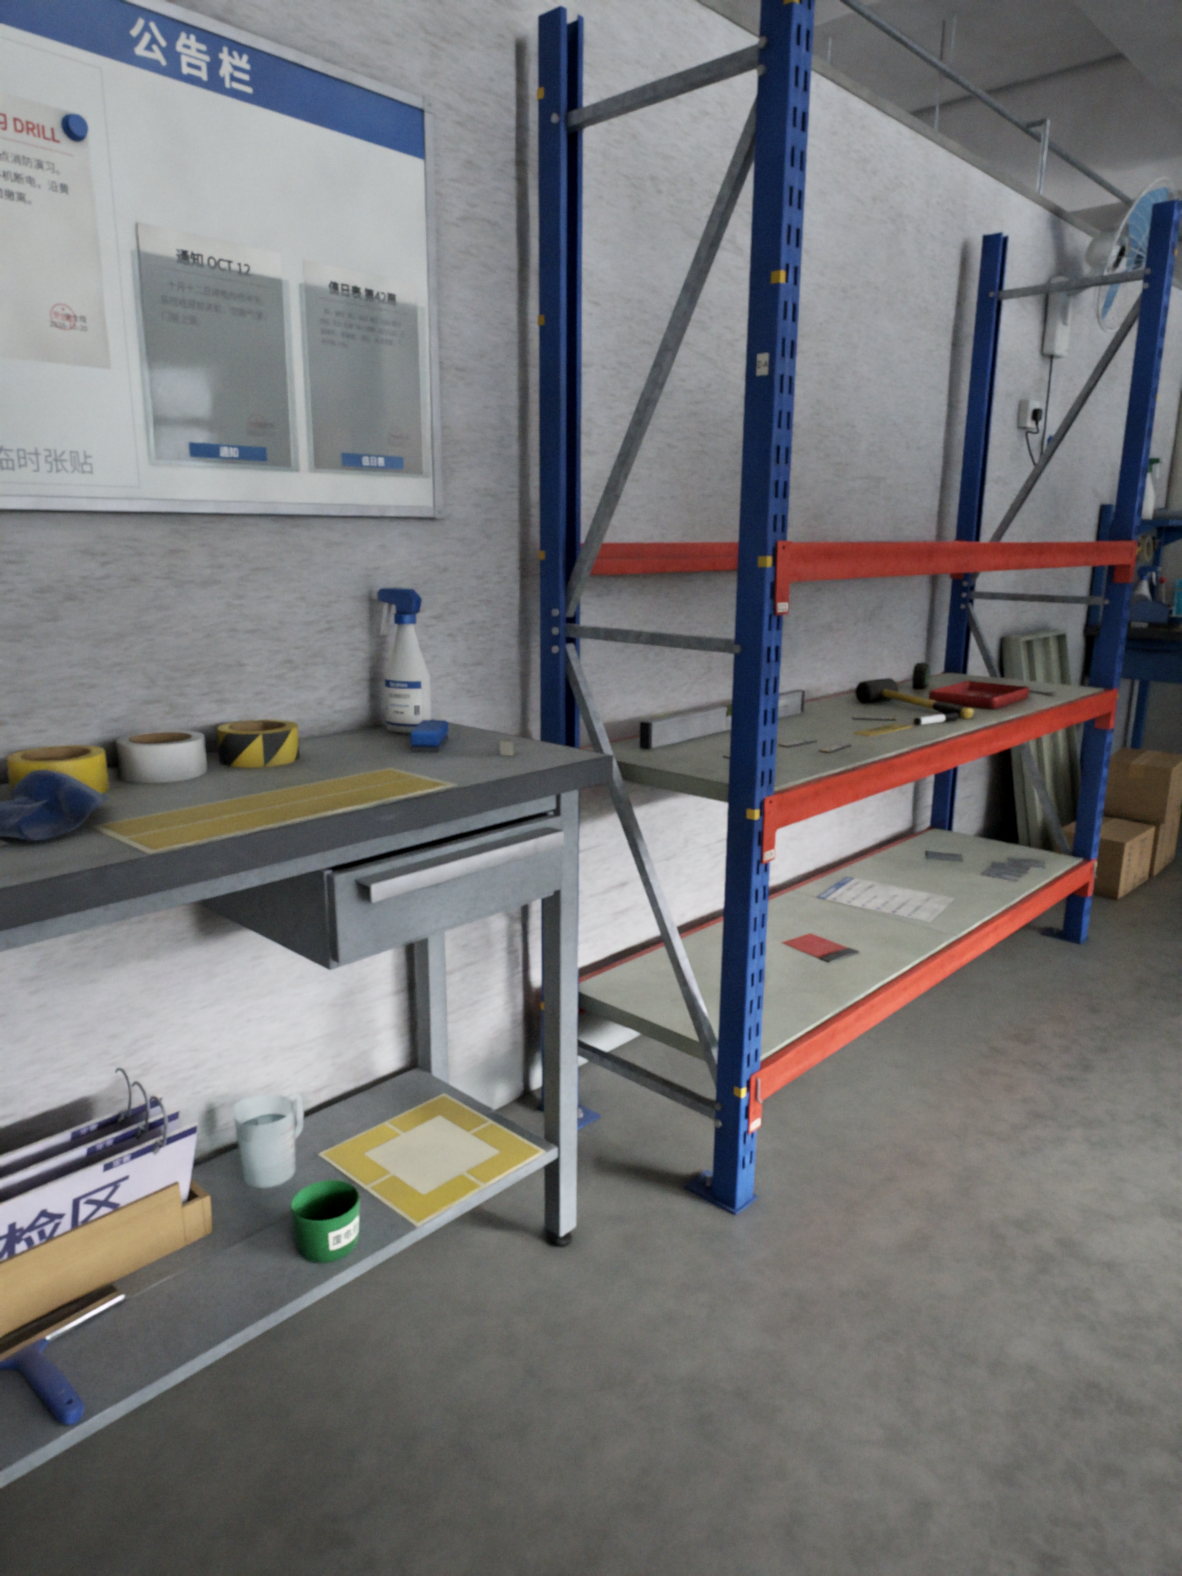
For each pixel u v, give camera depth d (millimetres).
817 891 2748
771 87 1454
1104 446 4114
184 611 1519
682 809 2487
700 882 2594
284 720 1564
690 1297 1654
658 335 2148
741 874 1724
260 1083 1752
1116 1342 1569
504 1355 1535
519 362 1894
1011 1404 1456
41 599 1375
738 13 2153
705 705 2484
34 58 1254
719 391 2323
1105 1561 1234
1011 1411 1444
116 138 1334
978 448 3058
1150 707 4999
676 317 1646
